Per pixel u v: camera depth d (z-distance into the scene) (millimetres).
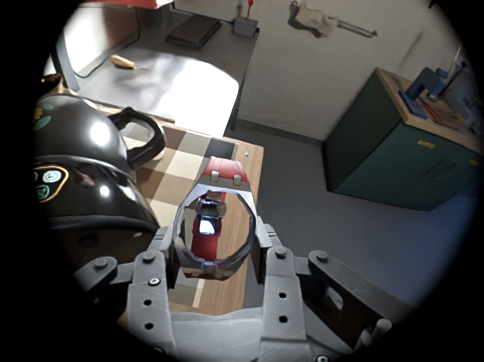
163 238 95
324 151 1829
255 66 1393
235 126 1814
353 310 63
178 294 273
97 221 141
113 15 703
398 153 1108
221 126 603
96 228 139
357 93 1443
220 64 837
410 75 1274
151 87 627
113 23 721
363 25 1103
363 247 1334
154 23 929
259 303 994
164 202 358
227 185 105
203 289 287
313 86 1451
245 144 499
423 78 926
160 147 291
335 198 1556
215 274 101
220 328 51
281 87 1490
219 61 851
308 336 50
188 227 341
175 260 94
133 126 450
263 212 1344
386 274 1233
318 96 1507
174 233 95
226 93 715
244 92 1561
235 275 311
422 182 1281
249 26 1056
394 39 1126
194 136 475
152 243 96
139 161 269
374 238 1398
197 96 667
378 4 1004
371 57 1235
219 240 341
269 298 57
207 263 104
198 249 145
